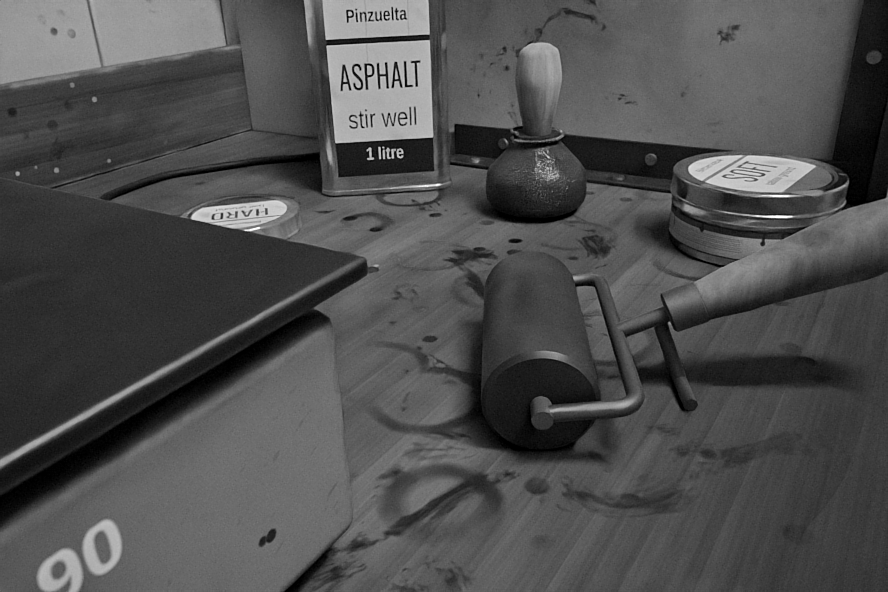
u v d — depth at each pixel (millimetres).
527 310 296
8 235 220
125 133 686
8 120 595
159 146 720
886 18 469
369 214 542
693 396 304
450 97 665
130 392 139
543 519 250
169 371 146
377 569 233
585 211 531
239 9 760
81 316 168
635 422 298
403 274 442
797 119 521
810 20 494
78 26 648
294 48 740
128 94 680
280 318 170
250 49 773
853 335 355
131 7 687
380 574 231
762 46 515
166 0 717
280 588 201
